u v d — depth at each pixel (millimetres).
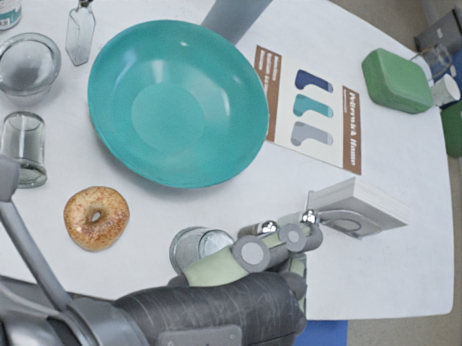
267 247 203
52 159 498
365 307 655
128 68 560
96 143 534
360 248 689
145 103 580
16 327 111
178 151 580
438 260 793
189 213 565
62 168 501
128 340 135
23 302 125
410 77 829
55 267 457
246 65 595
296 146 685
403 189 798
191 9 689
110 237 481
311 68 778
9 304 636
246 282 180
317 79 767
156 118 581
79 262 474
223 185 604
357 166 741
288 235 213
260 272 191
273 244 209
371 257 696
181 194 569
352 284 656
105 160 533
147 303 157
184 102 611
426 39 2431
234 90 616
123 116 549
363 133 788
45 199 478
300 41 792
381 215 582
